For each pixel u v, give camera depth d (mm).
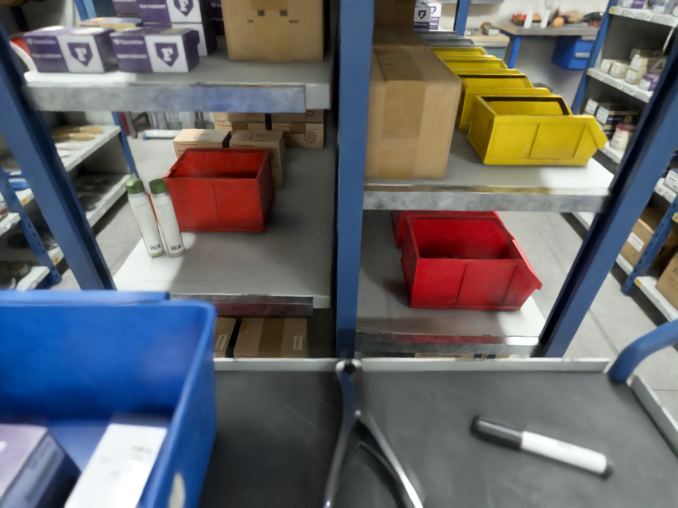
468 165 588
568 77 3538
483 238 834
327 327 1087
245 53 552
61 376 416
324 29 552
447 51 958
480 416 448
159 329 385
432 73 511
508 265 698
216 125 1151
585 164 578
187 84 462
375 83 477
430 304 759
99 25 567
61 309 373
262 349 830
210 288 680
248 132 952
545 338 710
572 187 535
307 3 514
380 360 502
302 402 476
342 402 476
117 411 443
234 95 455
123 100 462
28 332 387
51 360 405
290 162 1100
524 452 428
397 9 886
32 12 2174
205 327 347
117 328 384
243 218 795
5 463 329
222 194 763
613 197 539
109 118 2515
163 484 258
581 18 3117
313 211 888
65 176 535
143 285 686
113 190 2527
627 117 2095
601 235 543
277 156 922
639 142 493
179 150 923
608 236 536
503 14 3263
